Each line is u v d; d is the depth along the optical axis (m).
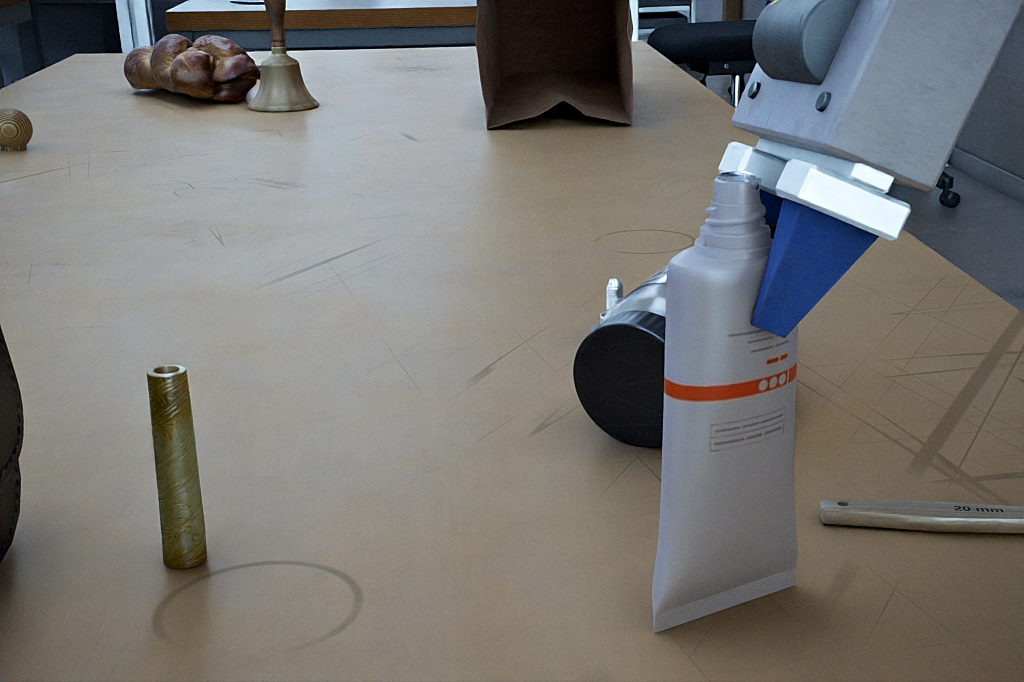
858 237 0.440
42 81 1.962
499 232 1.074
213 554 0.562
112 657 0.490
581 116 1.599
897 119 0.422
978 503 0.592
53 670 0.484
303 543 0.569
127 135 1.531
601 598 0.519
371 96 1.789
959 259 3.916
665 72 1.940
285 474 0.637
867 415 0.690
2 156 1.418
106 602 0.528
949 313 0.846
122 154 1.422
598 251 1.011
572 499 0.603
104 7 4.488
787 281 0.448
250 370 0.777
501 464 0.642
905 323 0.829
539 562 0.548
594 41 1.839
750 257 0.458
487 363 0.779
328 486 0.623
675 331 0.464
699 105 1.650
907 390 0.722
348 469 0.641
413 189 1.235
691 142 1.421
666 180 1.245
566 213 1.131
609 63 1.849
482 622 0.505
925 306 0.861
